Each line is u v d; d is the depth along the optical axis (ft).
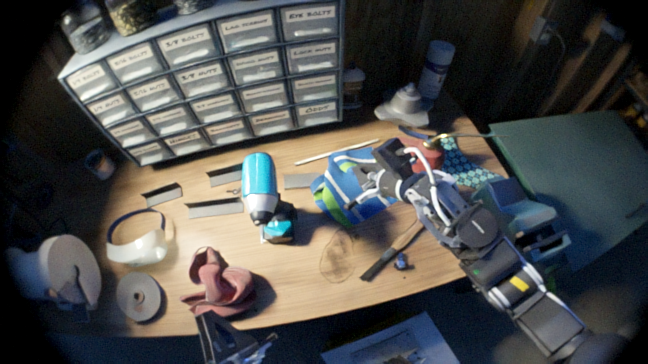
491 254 1.230
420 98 2.118
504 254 1.220
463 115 2.547
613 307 3.926
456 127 2.467
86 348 3.462
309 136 2.388
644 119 3.827
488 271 1.220
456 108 2.590
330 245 1.939
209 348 1.061
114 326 1.538
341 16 1.354
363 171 1.902
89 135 2.417
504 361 3.695
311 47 1.529
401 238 1.917
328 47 1.558
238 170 2.207
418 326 2.807
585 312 3.983
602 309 3.951
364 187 1.679
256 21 1.256
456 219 1.272
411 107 2.149
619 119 2.754
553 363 0.791
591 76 3.598
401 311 4.282
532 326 0.977
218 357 0.993
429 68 2.305
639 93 2.928
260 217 1.370
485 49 2.806
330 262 1.880
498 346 3.862
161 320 1.615
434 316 4.222
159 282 1.758
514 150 2.367
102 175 2.119
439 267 1.858
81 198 2.076
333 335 4.087
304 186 2.112
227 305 1.601
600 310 3.946
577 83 3.761
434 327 2.793
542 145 2.413
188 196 2.107
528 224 1.453
